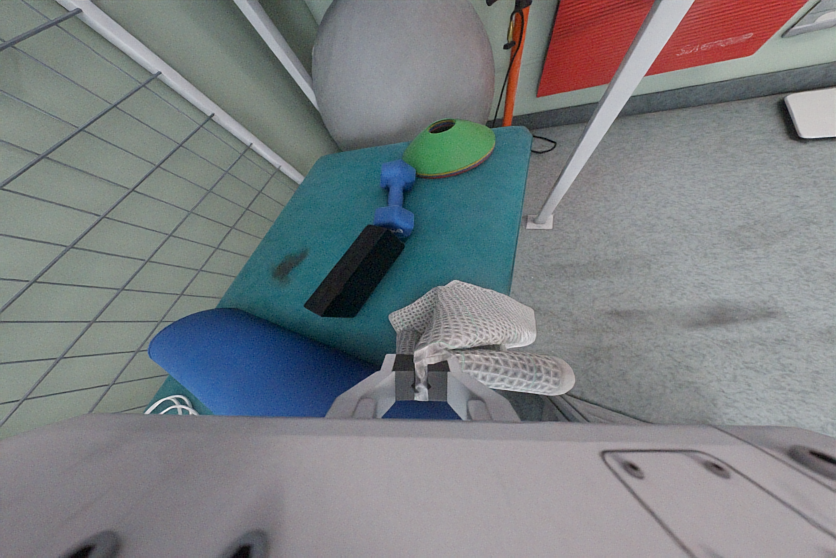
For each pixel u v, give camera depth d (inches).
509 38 23.85
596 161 32.60
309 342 11.08
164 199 19.89
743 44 23.23
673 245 24.30
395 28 17.33
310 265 14.88
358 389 2.66
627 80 12.28
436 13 17.38
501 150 14.45
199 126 20.20
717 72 27.75
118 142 17.02
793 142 25.29
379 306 11.61
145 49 16.59
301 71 26.85
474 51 19.73
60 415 16.82
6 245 13.81
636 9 22.26
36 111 13.92
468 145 13.34
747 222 23.11
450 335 4.21
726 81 28.23
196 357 9.91
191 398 12.75
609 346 21.96
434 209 13.59
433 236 12.61
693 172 27.32
